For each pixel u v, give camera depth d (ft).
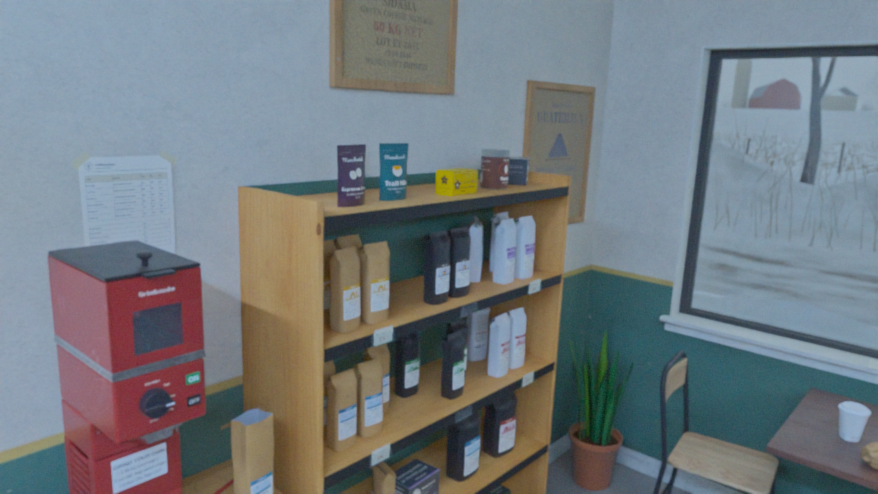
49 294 4.737
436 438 8.590
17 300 4.585
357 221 5.348
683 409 10.442
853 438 7.368
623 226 10.710
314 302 5.208
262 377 5.886
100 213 4.901
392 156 6.101
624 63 10.326
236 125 5.648
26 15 4.338
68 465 4.807
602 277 11.093
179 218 5.396
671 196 10.108
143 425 4.206
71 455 4.728
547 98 9.234
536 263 8.354
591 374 10.231
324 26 6.173
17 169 4.449
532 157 9.198
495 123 8.471
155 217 5.228
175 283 4.209
